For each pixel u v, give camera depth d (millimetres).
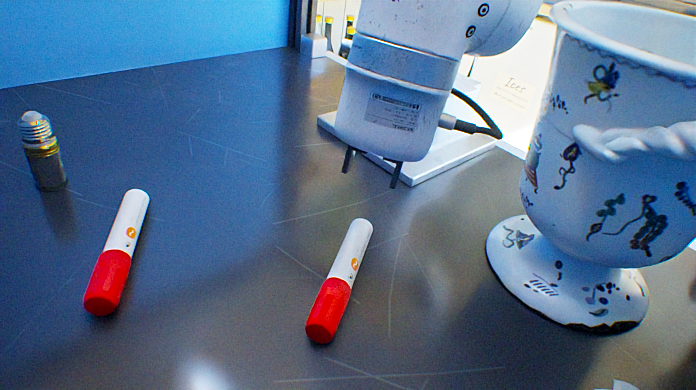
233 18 806
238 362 331
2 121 555
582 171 336
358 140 318
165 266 398
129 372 314
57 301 354
